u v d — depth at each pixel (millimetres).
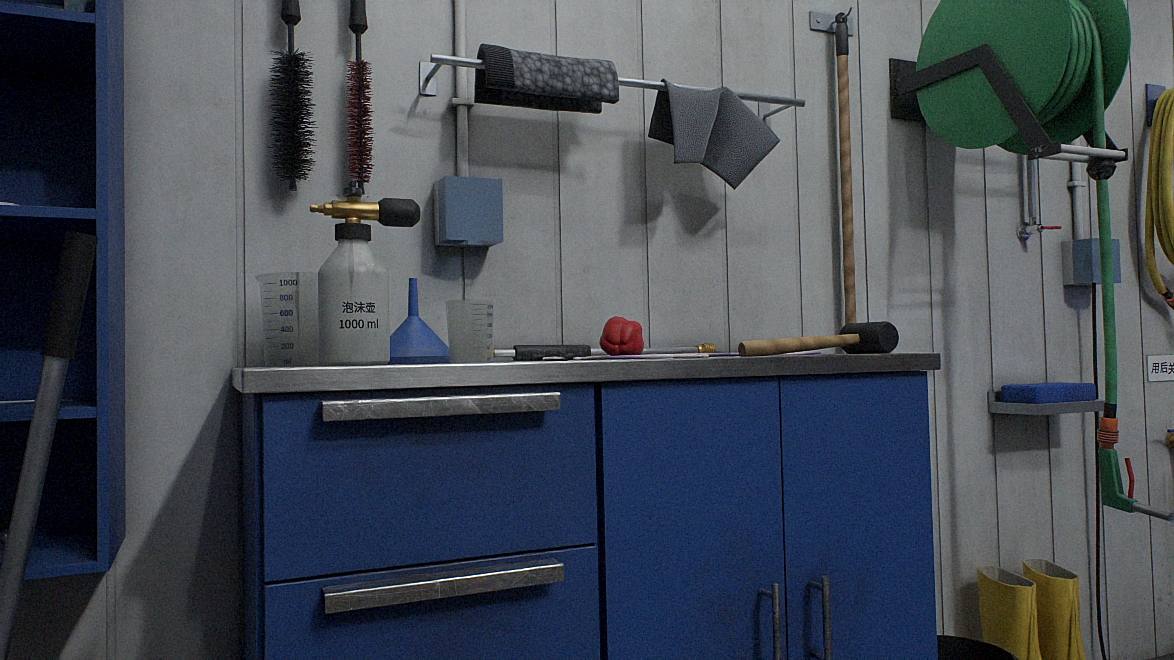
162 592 1374
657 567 1257
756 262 1858
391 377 1098
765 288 1865
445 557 1132
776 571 1341
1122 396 2318
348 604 1047
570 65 1533
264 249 1456
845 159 1911
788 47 1916
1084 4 1789
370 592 1058
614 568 1229
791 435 1363
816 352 1605
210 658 1398
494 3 1640
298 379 1052
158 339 1386
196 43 1426
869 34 2012
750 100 1734
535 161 1661
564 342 1670
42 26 1150
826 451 1389
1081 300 2268
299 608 1056
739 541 1316
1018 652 1916
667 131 1697
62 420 1321
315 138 1497
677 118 1622
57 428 1318
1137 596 2310
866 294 1982
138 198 1382
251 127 1455
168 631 1375
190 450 1398
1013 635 1922
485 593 1152
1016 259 2177
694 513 1286
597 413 1248
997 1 1782
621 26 1748
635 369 1239
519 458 1179
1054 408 2014
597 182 1713
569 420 1211
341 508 1081
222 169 1434
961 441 2077
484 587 1117
